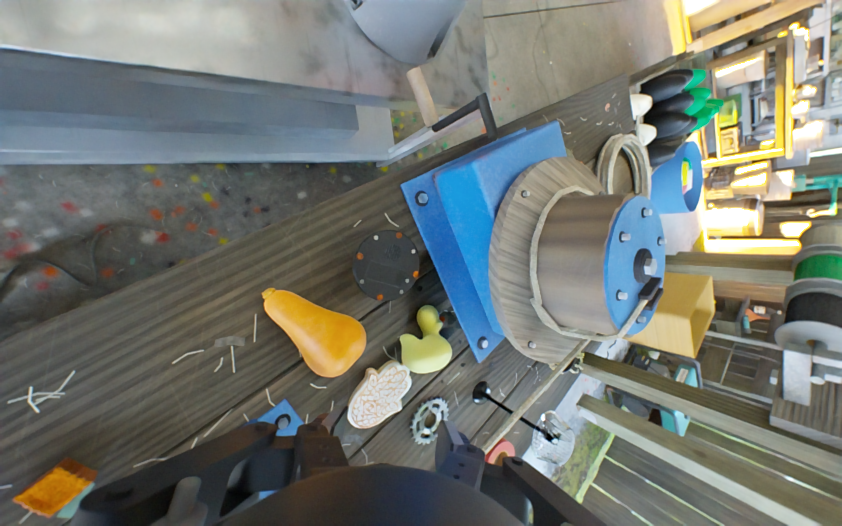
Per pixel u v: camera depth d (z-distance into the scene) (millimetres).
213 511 84
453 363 459
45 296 719
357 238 359
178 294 264
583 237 322
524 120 532
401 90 547
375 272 334
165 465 77
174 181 848
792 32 2829
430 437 432
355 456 370
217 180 905
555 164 392
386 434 395
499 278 337
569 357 383
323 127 845
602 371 636
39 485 212
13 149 593
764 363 2469
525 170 377
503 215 343
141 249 814
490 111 395
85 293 757
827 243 526
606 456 2611
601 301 306
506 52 1628
